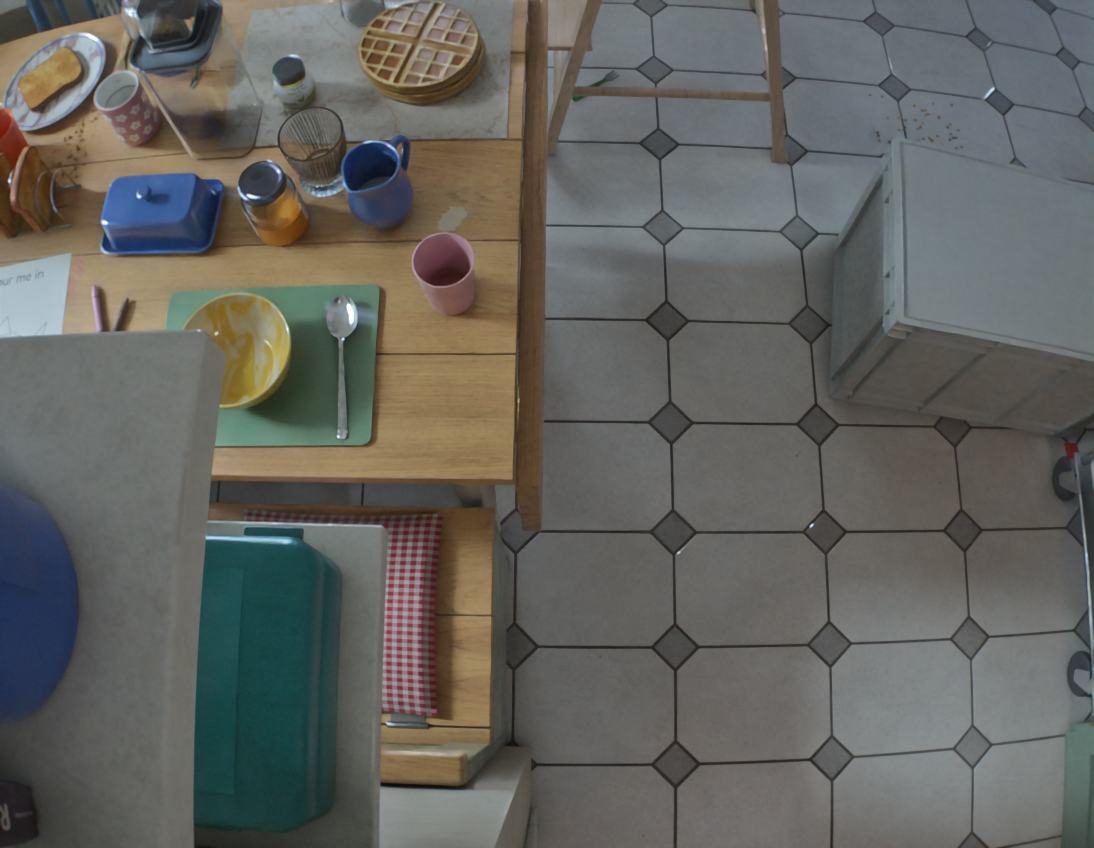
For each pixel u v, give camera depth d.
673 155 2.061
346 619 0.488
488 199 1.180
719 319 1.945
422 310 1.136
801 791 1.672
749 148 2.071
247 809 0.392
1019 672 1.729
